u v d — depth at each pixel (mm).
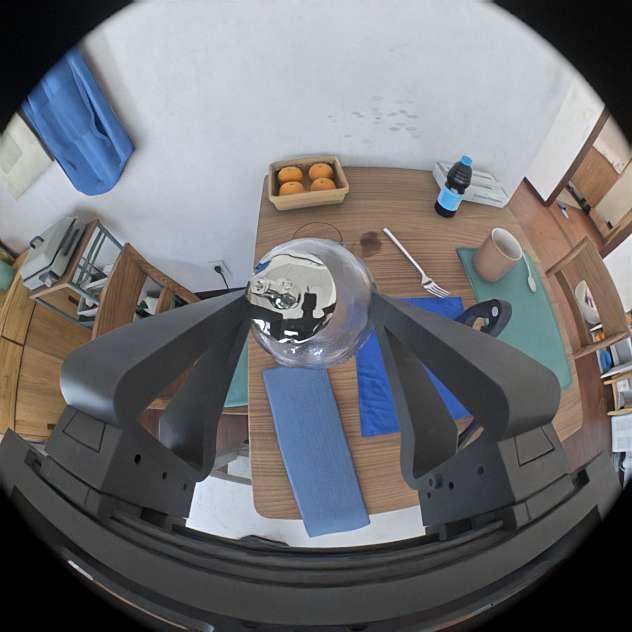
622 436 464
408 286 415
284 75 335
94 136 294
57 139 236
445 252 444
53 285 455
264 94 376
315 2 170
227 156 525
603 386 774
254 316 74
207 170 555
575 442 689
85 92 186
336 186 531
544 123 307
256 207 719
